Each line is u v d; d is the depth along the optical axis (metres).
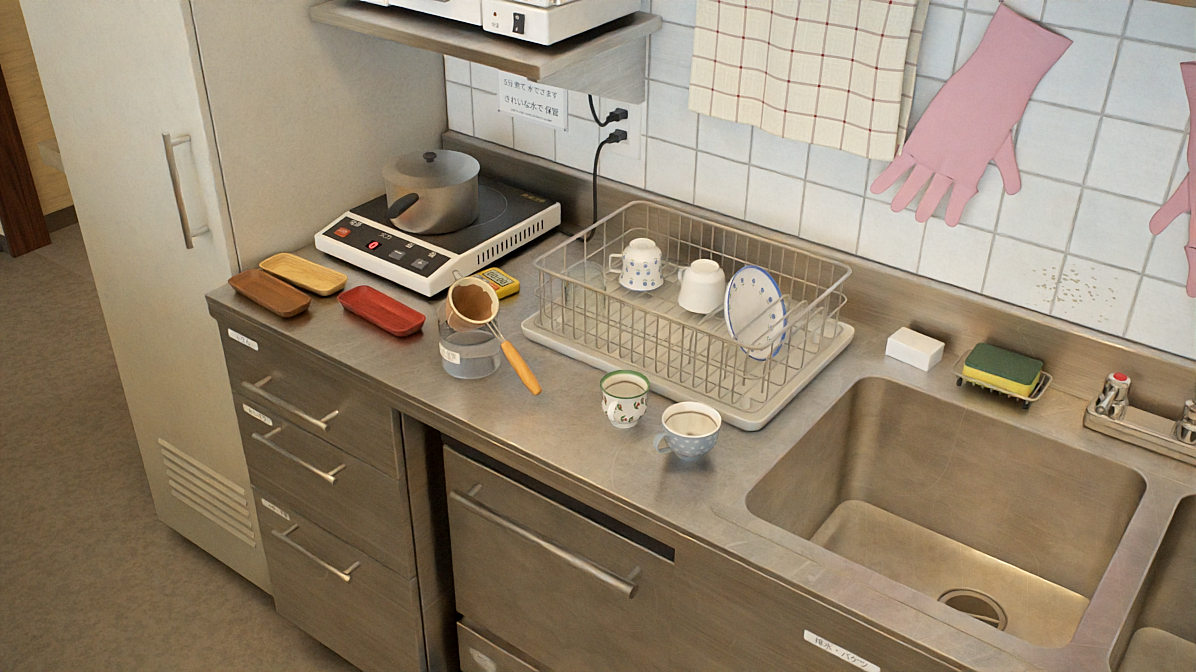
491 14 1.609
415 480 1.742
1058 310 1.559
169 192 1.859
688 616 1.419
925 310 1.663
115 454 2.825
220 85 1.711
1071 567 1.557
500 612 1.835
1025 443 1.518
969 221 1.583
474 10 1.626
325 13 1.762
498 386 1.588
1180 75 1.337
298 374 1.755
